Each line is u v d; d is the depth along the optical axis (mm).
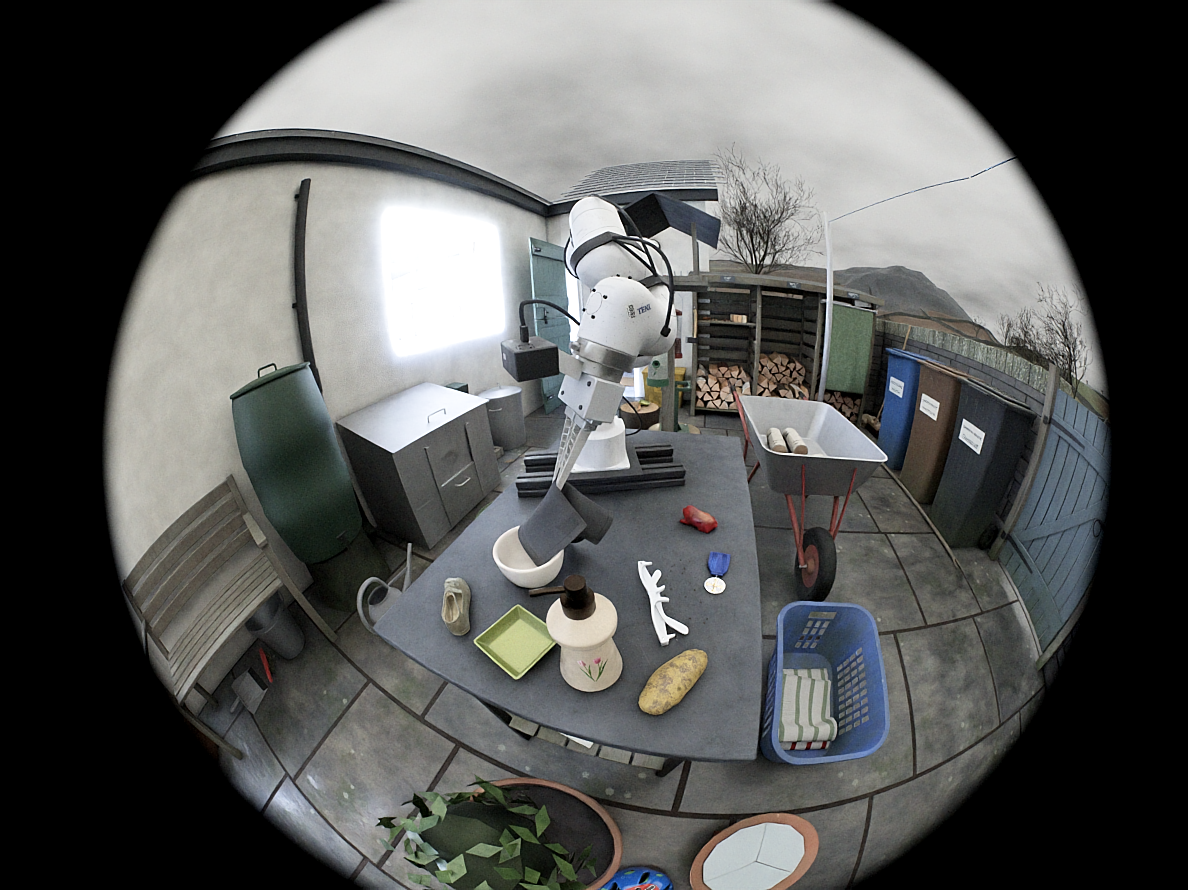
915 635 745
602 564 494
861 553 1292
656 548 521
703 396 3260
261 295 741
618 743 233
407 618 374
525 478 679
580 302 7219
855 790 299
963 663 464
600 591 442
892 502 1619
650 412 2380
